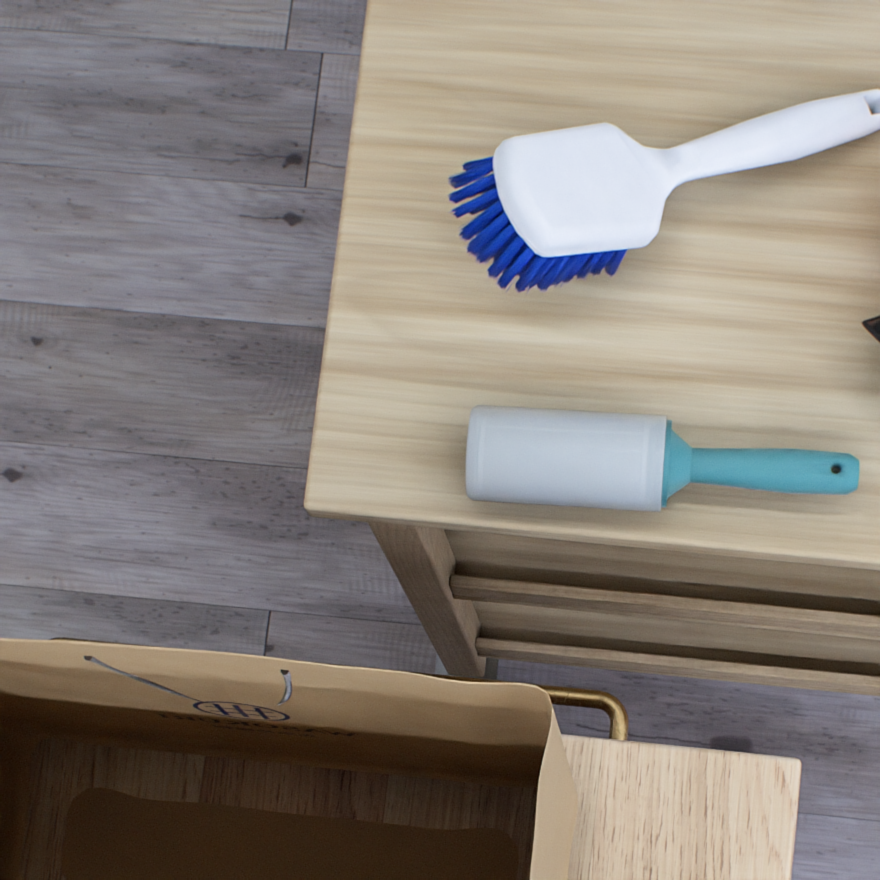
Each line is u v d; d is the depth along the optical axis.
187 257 2.284
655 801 1.267
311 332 2.264
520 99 1.391
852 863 2.149
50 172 2.307
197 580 2.230
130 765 1.287
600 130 1.316
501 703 0.978
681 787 1.268
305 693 1.019
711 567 1.725
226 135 2.303
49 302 2.285
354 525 2.230
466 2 1.404
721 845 1.261
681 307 1.364
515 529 1.351
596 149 1.309
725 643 1.988
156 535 2.240
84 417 2.263
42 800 1.287
